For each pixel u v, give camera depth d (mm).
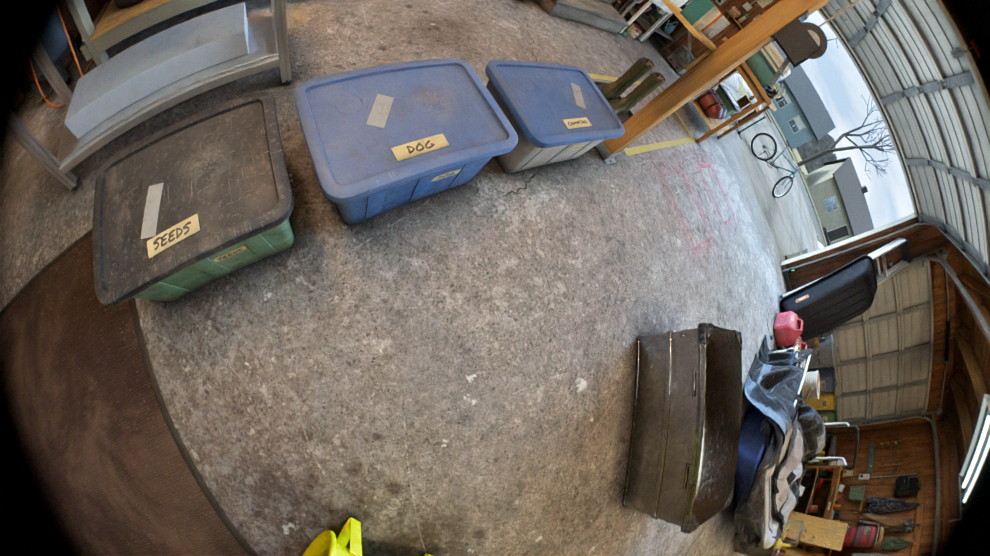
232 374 554
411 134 688
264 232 542
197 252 389
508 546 734
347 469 628
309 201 777
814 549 1237
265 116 512
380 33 1061
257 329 623
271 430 565
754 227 2614
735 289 1898
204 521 350
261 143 505
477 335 913
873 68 1006
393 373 770
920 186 982
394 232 881
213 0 554
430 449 748
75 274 277
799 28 488
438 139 717
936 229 930
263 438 546
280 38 613
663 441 925
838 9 962
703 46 2666
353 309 767
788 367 1608
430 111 733
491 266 1001
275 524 468
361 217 798
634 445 1046
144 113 411
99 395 267
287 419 596
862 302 1694
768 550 1009
